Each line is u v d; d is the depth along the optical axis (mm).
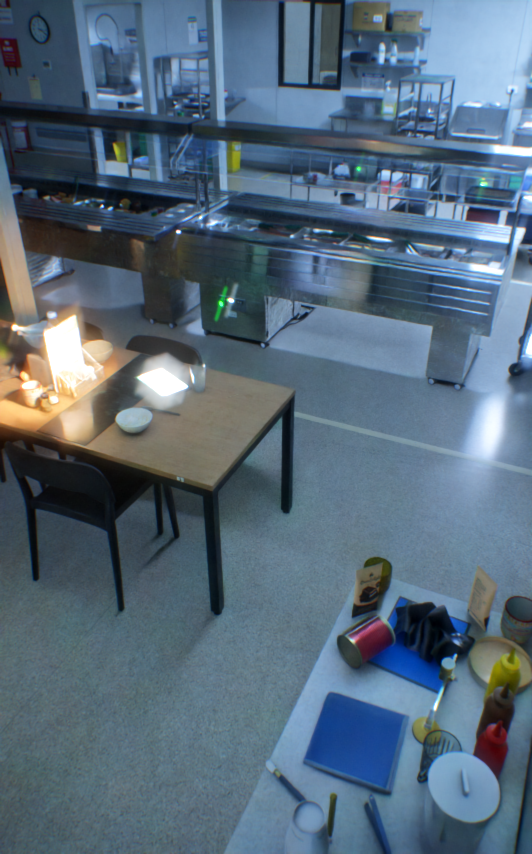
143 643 2818
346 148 4266
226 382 3169
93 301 5786
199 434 2806
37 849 2150
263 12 8801
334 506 3563
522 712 1568
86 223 4786
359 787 1419
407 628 1704
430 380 4631
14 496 3607
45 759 2397
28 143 7620
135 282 6155
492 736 1340
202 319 5165
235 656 2769
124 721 2522
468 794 1200
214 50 6227
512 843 1330
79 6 6733
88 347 3350
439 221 4901
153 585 3088
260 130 4438
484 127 7856
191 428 2843
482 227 4771
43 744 2444
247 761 2398
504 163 3932
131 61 9899
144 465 2624
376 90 8714
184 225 4767
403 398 4489
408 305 4307
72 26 6776
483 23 7865
